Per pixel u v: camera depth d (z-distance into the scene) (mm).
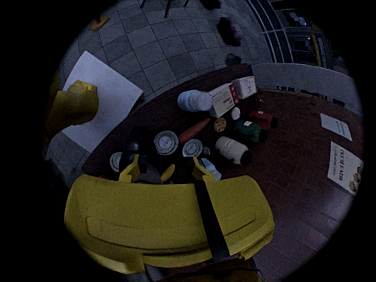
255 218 63
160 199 61
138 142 171
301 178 280
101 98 238
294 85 940
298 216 175
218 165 562
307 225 117
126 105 319
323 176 200
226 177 483
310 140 371
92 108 202
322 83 481
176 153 411
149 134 260
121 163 127
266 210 69
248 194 85
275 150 468
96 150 215
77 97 104
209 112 425
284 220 201
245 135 443
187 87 340
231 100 405
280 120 618
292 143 436
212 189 83
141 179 120
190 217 56
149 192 63
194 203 67
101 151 229
